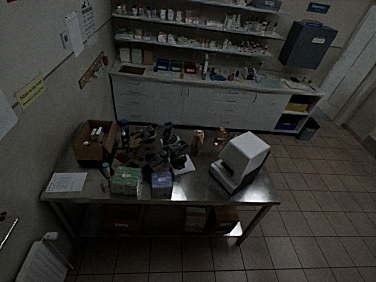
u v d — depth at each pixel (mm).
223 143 1776
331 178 2882
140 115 2979
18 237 1059
